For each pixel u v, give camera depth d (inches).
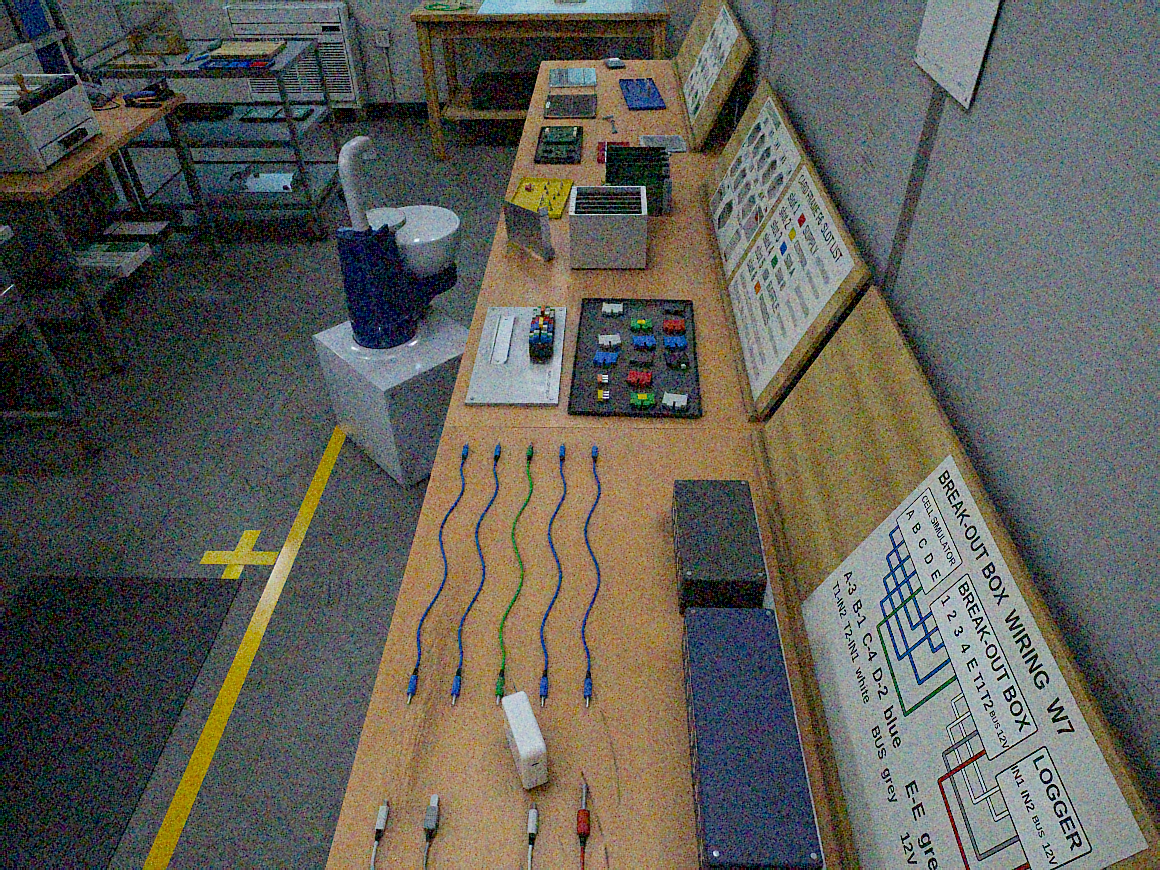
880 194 47.55
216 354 122.26
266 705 75.08
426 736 36.29
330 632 81.50
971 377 35.38
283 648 80.05
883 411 39.93
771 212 63.69
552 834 32.81
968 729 28.44
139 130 118.99
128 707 74.96
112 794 68.46
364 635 81.15
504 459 51.23
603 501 48.09
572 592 42.67
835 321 48.57
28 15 131.92
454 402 56.07
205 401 112.83
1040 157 29.87
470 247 149.75
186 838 65.62
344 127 204.32
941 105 38.65
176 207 147.61
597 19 163.74
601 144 95.85
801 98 67.59
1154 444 23.49
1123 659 24.82
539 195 84.16
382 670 39.04
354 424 101.37
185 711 74.70
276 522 93.91
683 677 38.51
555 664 39.18
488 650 39.87
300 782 69.19
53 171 104.41
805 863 28.73
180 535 92.47
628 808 33.61
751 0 92.40
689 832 32.80
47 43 133.07
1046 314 29.36
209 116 149.25
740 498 43.62
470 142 194.40
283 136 141.70
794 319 53.12
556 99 109.20
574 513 47.32
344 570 87.97
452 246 97.74
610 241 69.27
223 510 95.60
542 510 47.56
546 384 57.07
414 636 40.59
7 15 124.15
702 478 49.57
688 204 82.12
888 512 36.88
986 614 29.39
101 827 66.28
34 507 96.44
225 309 132.91
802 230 56.69
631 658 39.39
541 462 50.95
